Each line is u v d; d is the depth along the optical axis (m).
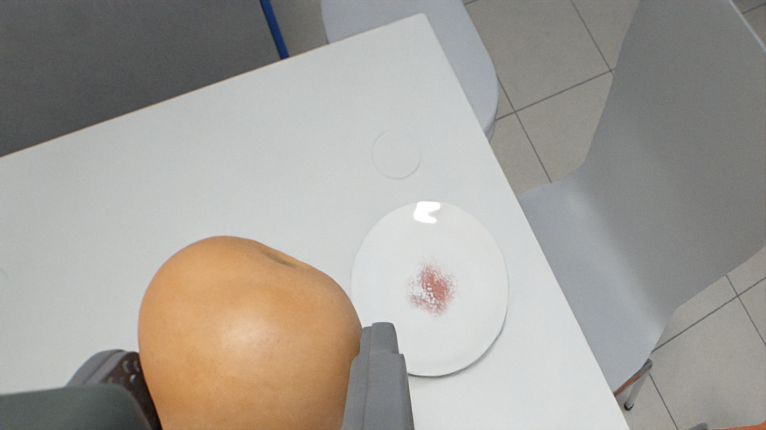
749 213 0.669
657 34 0.682
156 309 0.117
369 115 0.572
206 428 0.122
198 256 0.121
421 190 0.558
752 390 1.401
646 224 0.829
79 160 0.504
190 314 0.115
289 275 0.131
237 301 0.117
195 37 0.654
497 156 1.469
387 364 0.122
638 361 0.857
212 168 0.525
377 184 0.551
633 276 0.876
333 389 0.138
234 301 0.117
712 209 0.721
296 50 1.453
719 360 1.410
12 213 0.480
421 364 0.491
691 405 1.360
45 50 0.579
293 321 0.124
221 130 0.538
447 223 0.538
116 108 0.668
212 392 0.117
